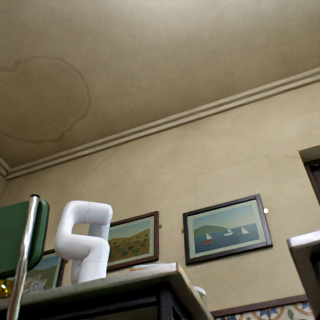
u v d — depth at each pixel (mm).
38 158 3633
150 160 3089
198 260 2260
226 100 3143
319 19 2736
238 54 2918
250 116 2989
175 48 2887
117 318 1003
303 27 2776
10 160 3651
